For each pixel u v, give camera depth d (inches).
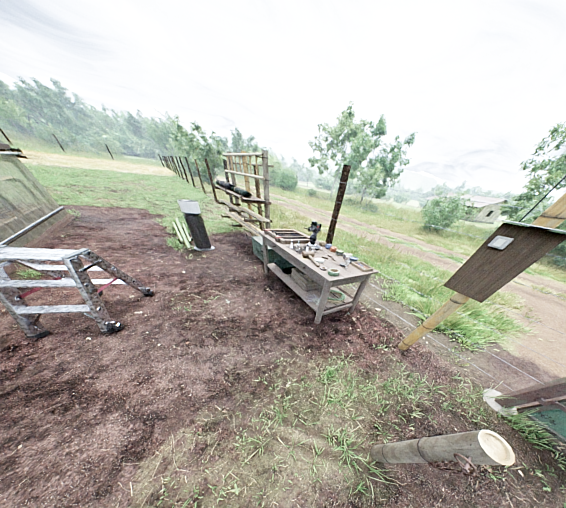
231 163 139.87
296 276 86.31
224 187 145.68
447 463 21.39
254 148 1148.22
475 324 92.32
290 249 73.60
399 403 51.75
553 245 31.80
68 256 46.00
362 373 58.45
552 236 31.55
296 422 43.88
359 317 84.32
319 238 201.59
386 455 35.04
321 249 79.83
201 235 116.19
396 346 71.43
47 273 54.39
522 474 41.73
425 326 58.38
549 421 48.33
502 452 18.60
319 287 86.03
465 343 80.51
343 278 57.73
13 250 45.65
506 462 17.56
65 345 51.60
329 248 81.00
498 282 39.46
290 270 96.97
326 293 61.62
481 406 54.85
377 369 60.74
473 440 19.48
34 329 50.78
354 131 659.15
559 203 30.62
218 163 377.34
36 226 102.39
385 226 356.33
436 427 47.73
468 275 43.42
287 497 33.32
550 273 216.28
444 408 52.60
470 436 20.14
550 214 31.61
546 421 48.84
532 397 48.63
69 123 1639.45
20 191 179.91
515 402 52.21
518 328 100.48
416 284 123.04
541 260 266.45
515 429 50.43
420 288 114.75
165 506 30.40
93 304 51.76
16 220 119.51
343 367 59.39
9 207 92.01
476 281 42.57
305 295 80.52
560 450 47.43
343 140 691.49
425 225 386.06
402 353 68.79
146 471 33.46
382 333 77.07
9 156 110.49
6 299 45.69
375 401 51.26
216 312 72.79
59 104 1596.59
